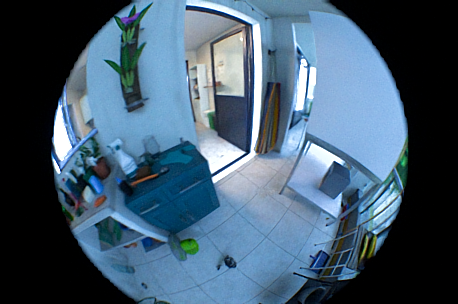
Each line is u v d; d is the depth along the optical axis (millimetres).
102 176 280
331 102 386
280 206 999
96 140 268
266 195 1144
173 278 317
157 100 514
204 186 675
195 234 784
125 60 153
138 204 371
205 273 442
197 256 588
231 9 318
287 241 653
